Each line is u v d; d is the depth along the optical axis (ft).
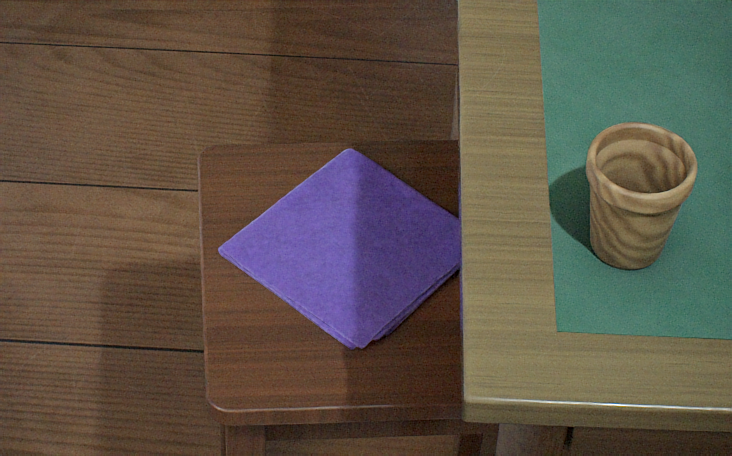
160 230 7.861
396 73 8.563
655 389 4.209
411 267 5.712
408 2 8.895
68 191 7.987
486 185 4.610
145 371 7.362
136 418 7.208
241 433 5.513
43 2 8.790
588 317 4.340
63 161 8.104
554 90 4.844
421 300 5.639
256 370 5.462
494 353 4.260
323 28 8.746
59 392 7.273
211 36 8.677
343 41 8.692
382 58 8.626
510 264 4.441
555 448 4.470
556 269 4.434
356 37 8.714
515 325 4.317
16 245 7.770
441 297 5.678
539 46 4.958
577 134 4.740
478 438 6.926
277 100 8.412
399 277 5.684
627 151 4.418
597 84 4.867
